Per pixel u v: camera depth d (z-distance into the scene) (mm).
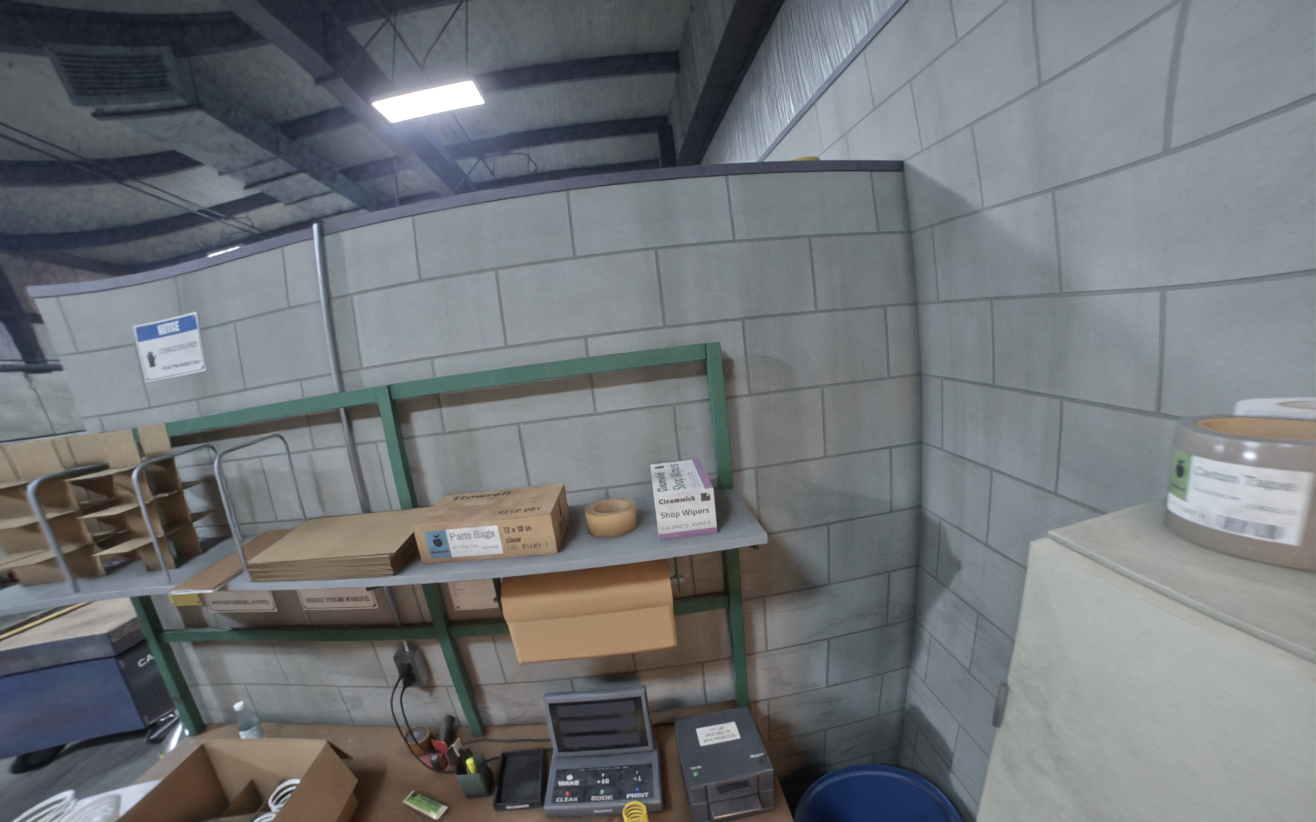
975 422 1094
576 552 972
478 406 1235
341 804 941
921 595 1404
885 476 1353
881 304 1268
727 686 1435
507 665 1368
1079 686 339
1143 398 634
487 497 1103
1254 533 293
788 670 1442
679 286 1223
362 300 1165
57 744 2069
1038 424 884
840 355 1283
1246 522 295
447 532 959
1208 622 253
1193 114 512
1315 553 278
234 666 1312
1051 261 786
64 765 2139
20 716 2026
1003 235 900
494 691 1382
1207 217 513
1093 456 747
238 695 1331
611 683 1403
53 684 2007
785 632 1415
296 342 1166
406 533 1018
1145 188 578
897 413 1324
